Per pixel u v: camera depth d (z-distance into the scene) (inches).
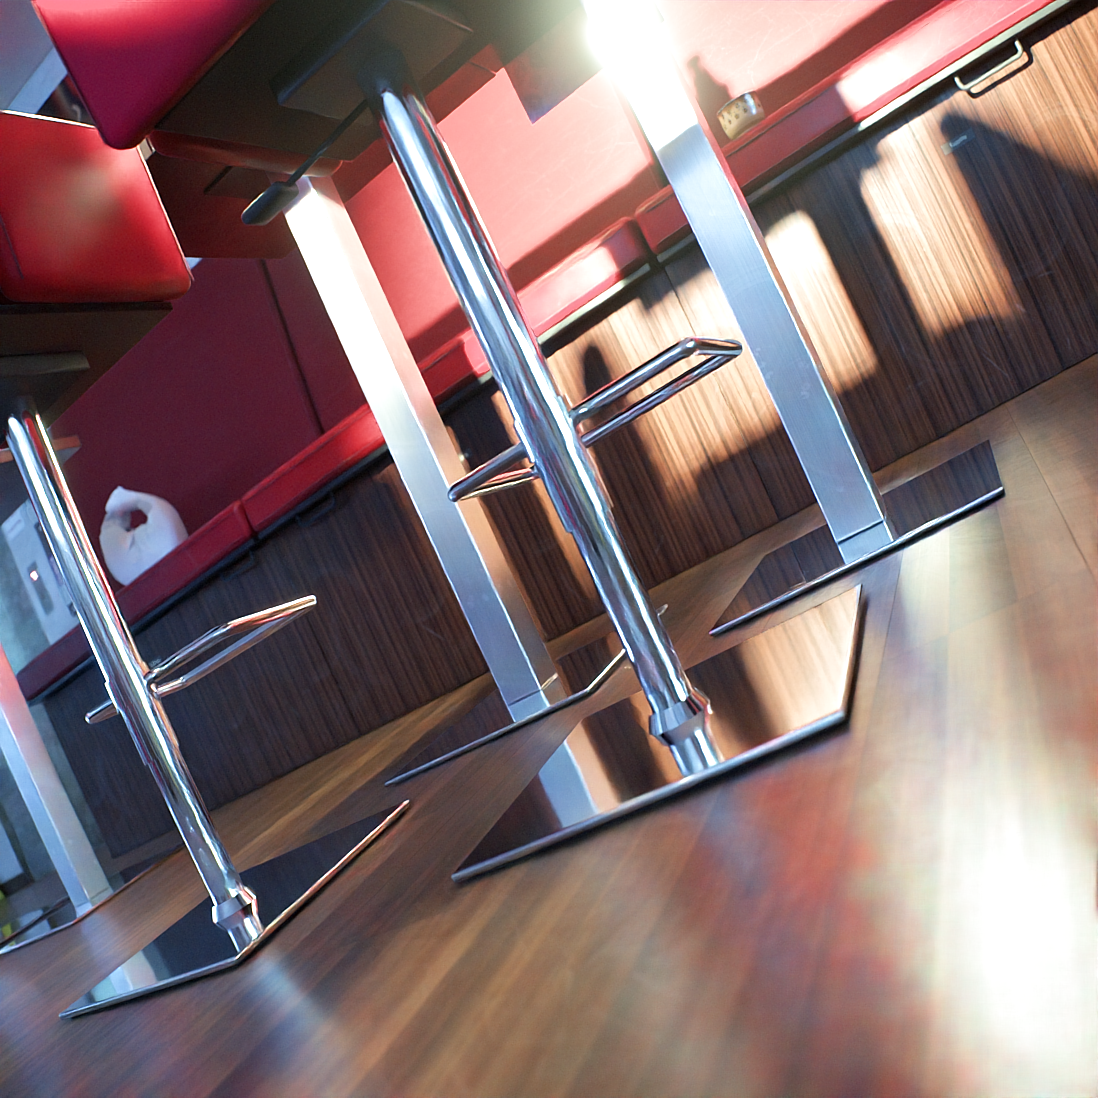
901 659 32.14
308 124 43.15
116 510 124.60
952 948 15.89
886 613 38.54
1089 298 71.33
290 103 38.19
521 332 38.48
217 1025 34.30
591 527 38.57
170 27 33.77
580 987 22.55
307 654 110.40
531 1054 20.64
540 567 96.01
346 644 107.77
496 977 25.76
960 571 37.96
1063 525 35.37
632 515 91.01
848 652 34.47
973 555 39.04
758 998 17.97
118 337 54.11
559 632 96.54
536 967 25.01
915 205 75.56
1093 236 70.27
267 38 35.16
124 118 35.77
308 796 84.42
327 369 122.74
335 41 36.28
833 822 23.47
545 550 95.43
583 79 71.86
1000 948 15.07
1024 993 13.67
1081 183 69.84
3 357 47.30
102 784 130.96
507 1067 20.63
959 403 77.19
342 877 47.22
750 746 30.83
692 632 58.88
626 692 52.83
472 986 26.01
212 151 40.80
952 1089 12.70
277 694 113.53
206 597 115.30
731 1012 18.02
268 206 43.22
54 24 35.39
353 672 108.14
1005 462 53.25
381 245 117.24
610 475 91.14
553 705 58.88
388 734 96.98
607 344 88.77
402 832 49.83
